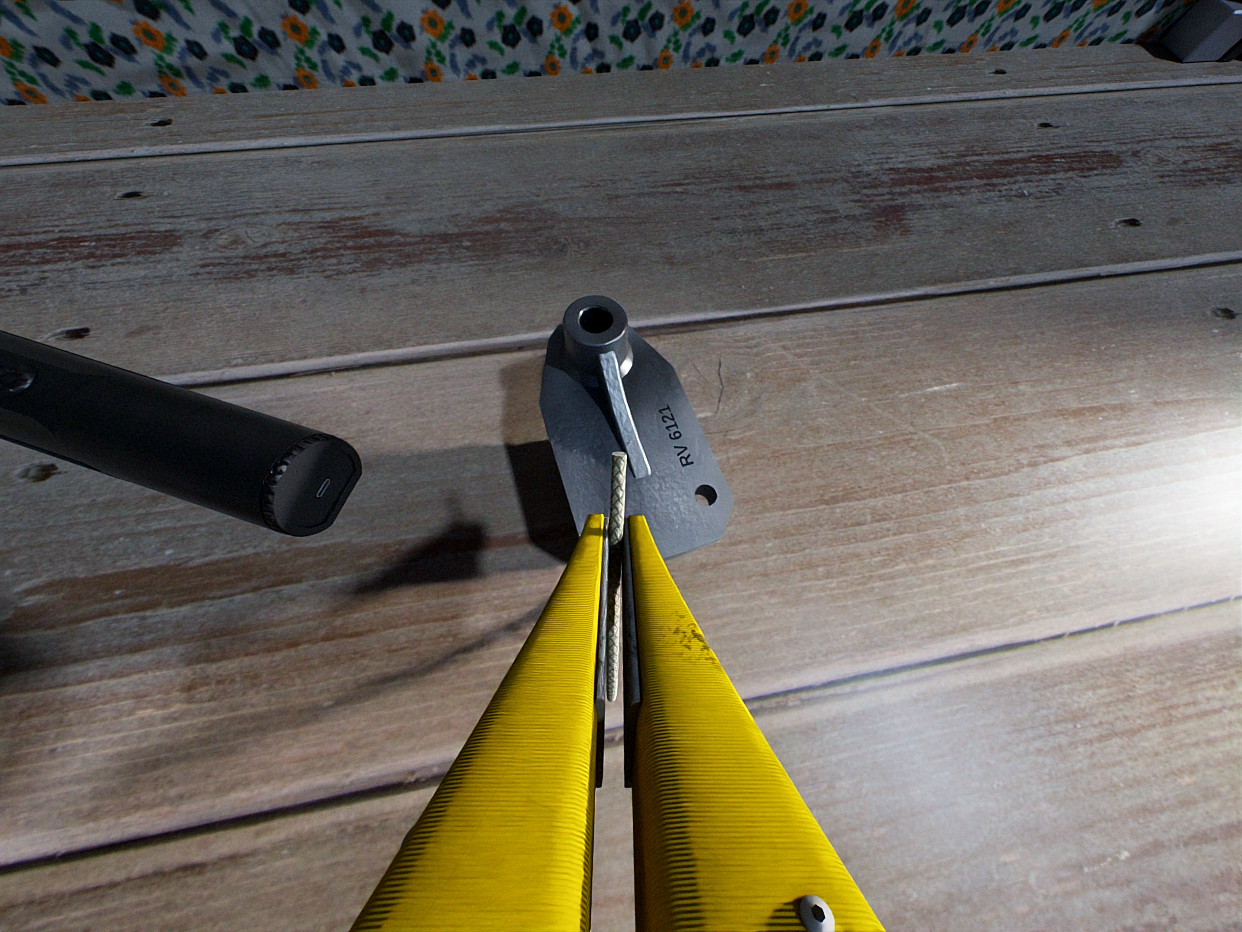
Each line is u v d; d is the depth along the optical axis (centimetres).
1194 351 25.6
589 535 8.4
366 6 29.0
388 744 16.4
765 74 35.6
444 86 33.3
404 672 17.4
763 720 17.2
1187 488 22.0
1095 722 17.7
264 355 23.1
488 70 33.3
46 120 29.9
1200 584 20.1
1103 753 17.2
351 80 32.4
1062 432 23.1
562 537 19.8
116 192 27.4
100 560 18.7
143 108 30.8
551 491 20.7
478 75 33.5
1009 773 16.8
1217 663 18.7
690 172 30.3
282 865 15.0
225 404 18.3
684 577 19.3
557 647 5.7
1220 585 20.1
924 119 33.9
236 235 26.4
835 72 36.1
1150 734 17.6
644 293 25.8
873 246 28.1
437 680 17.4
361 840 15.3
